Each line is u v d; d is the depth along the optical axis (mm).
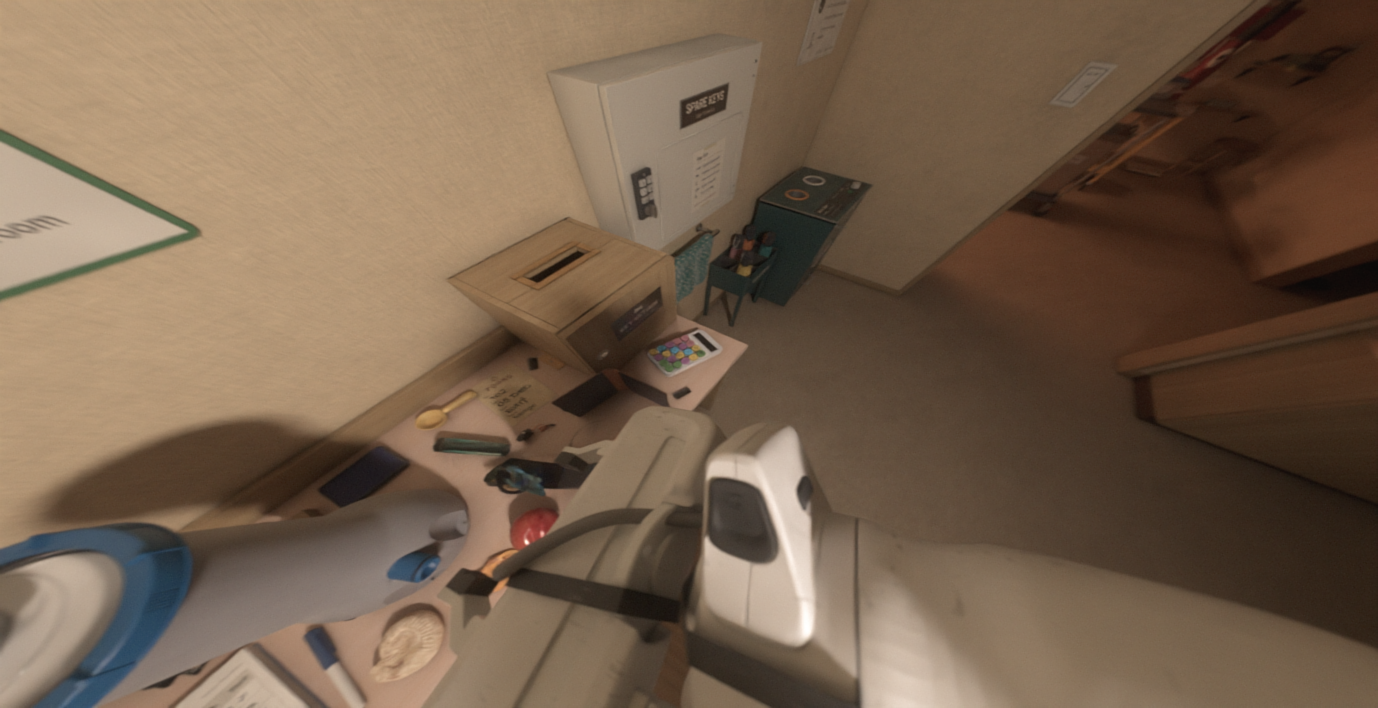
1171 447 1440
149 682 207
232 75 240
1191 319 1951
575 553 148
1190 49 809
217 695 354
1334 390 1060
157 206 250
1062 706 67
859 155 1379
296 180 298
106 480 323
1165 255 2349
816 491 139
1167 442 1454
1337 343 1125
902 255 1694
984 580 93
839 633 86
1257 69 2607
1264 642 71
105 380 283
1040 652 74
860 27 1050
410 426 555
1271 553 1202
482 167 417
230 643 238
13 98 190
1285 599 1117
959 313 1889
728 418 1425
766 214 1315
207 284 295
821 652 84
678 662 492
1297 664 67
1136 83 890
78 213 225
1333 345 1130
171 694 361
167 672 212
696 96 518
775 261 1529
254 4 230
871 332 1768
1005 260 2221
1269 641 71
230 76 240
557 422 572
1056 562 99
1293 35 2424
